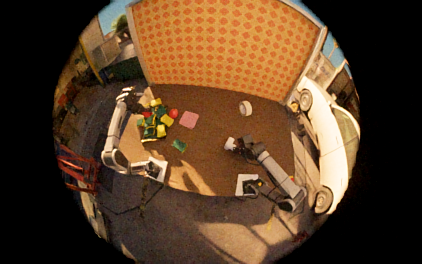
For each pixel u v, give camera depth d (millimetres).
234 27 460
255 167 631
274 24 331
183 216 1009
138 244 499
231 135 756
